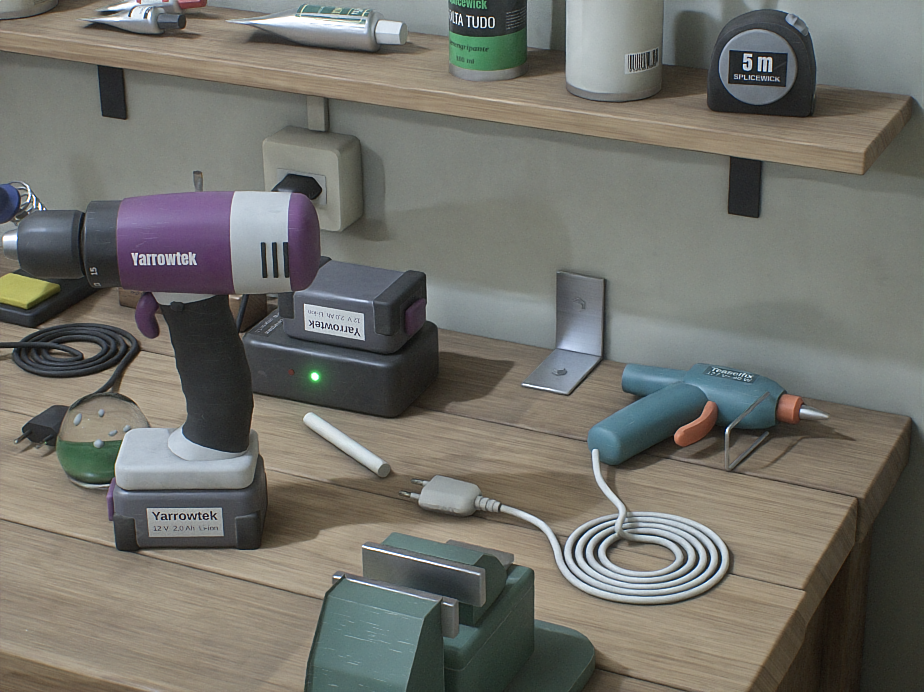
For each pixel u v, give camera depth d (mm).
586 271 1653
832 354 1589
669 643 1307
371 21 1568
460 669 1171
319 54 1582
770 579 1375
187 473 1393
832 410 1590
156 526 1408
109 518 1427
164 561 1404
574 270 1658
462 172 1666
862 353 1578
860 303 1563
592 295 1653
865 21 1475
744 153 1417
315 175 1684
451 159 1666
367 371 1573
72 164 1834
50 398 1625
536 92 1495
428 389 1630
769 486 1486
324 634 1143
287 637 1319
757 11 1439
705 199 1584
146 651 1307
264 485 1446
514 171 1645
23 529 1445
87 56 1622
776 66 1423
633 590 1354
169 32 1637
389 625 1131
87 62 1625
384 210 1713
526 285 1682
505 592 1225
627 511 1457
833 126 1423
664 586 1360
